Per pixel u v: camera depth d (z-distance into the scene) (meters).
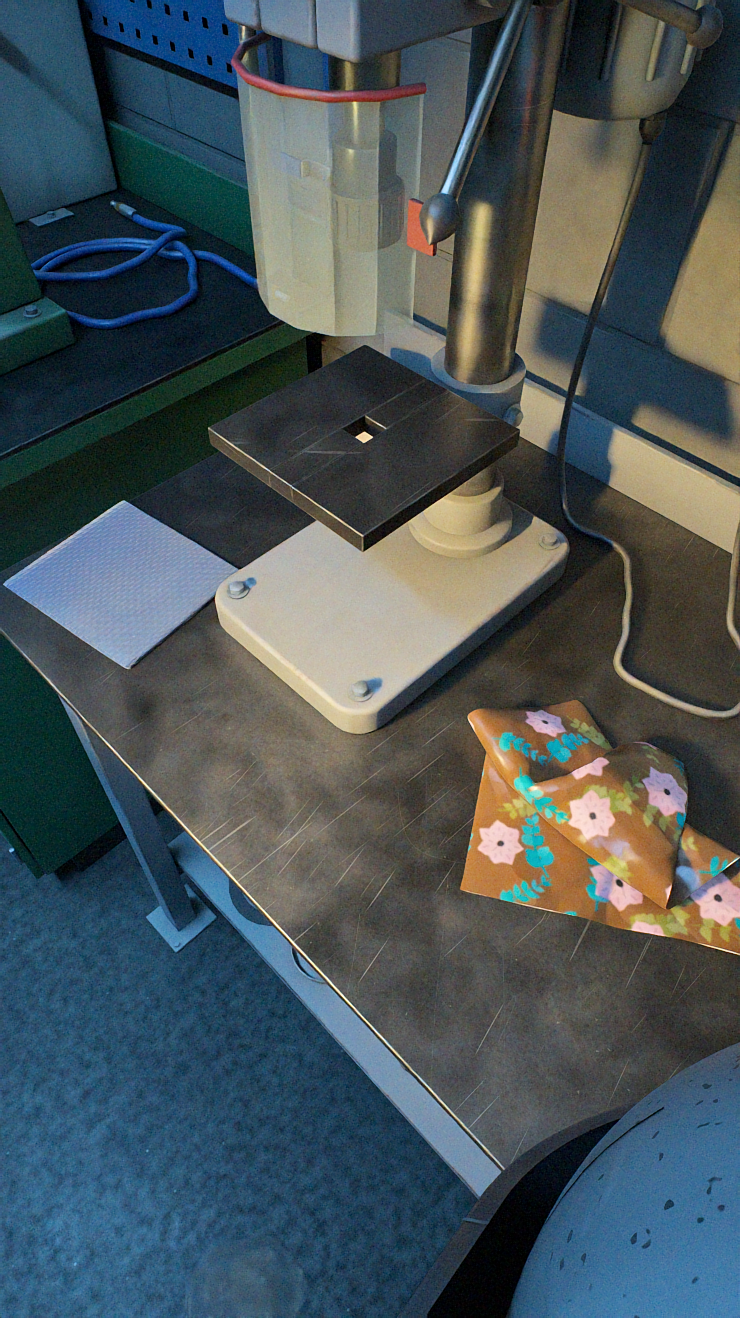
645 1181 0.106
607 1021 0.564
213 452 1.150
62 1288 1.144
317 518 0.587
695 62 0.656
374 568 0.789
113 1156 1.244
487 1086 0.539
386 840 0.649
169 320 1.046
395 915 0.611
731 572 0.756
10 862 1.541
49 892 1.505
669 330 0.798
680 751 0.702
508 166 0.549
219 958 1.431
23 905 1.489
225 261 1.121
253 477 0.929
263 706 0.730
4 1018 1.367
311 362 1.246
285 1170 1.233
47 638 0.778
